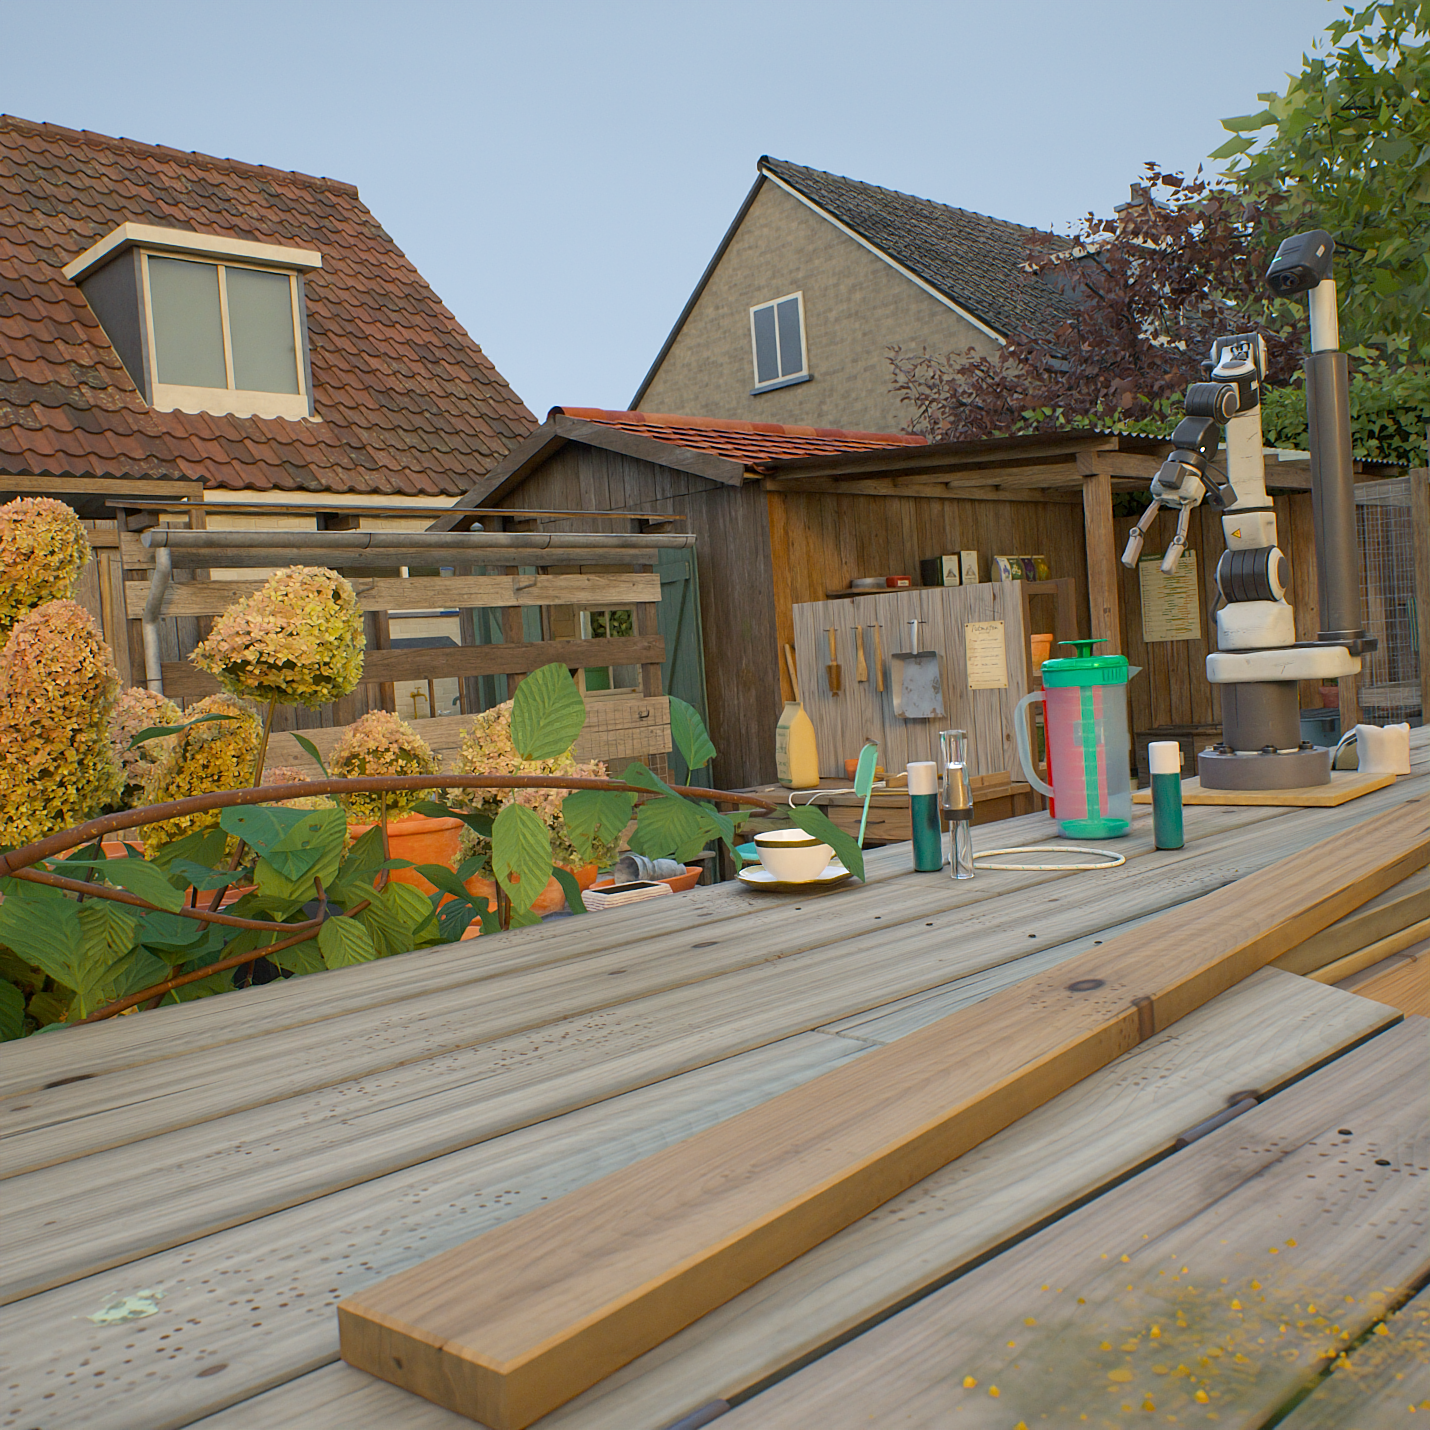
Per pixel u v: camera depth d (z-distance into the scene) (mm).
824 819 1141
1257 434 1888
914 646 5196
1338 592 1884
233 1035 999
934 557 8841
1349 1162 620
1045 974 905
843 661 5568
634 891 3164
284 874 1233
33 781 1366
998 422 13160
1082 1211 588
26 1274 607
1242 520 1913
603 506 8886
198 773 1496
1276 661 1871
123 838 5127
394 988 1114
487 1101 806
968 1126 665
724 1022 943
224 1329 543
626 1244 531
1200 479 1699
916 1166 630
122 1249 627
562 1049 905
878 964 1082
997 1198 610
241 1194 685
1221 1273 523
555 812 1248
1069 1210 604
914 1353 481
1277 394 9057
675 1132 732
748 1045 883
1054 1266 539
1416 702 5617
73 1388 505
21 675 1313
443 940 1443
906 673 5293
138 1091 876
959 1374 465
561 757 1464
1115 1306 504
